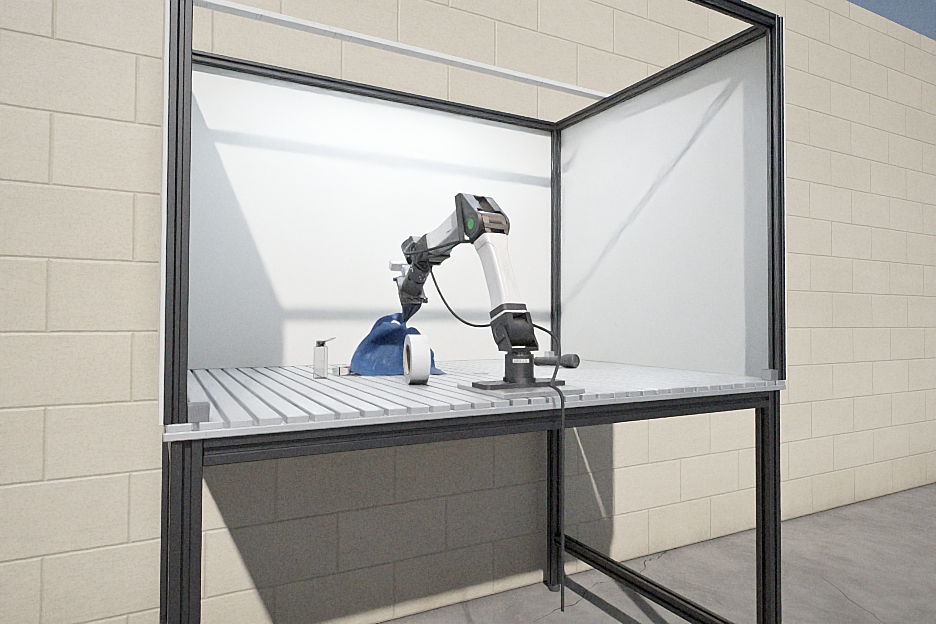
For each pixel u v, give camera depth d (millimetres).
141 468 1701
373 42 1673
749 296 1597
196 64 1749
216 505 1794
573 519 2436
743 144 1620
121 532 1675
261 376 1532
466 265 2173
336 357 1935
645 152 1946
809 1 3275
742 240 1619
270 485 1869
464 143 2178
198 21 1793
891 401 3602
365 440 979
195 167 1743
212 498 1789
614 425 2550
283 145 1866
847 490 3366
